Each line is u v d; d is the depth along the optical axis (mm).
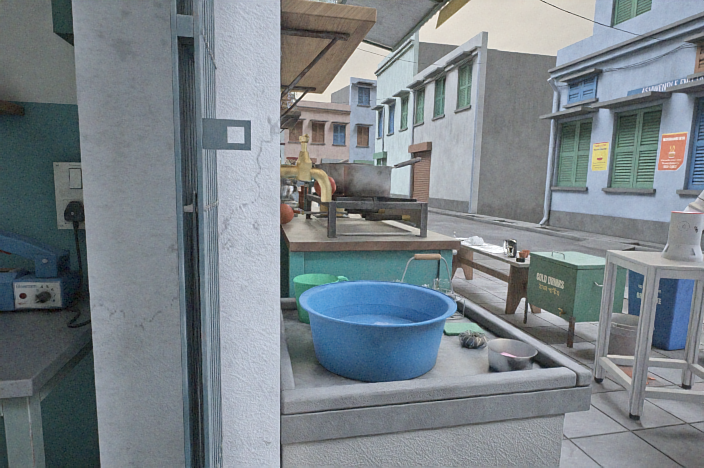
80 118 542
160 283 592
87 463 975
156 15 545
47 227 890
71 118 871
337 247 1286
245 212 603
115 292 581
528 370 802
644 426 1765
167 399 616
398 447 738
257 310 626
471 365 887
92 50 535
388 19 3278
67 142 876
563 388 795
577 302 2578
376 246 1312
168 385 613
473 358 923
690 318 2078
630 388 1831
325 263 1305
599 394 2029
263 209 608
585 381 799
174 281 595
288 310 1233
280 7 614
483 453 778
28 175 869
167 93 560
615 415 1846
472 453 773
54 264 797
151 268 586
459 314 1224
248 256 612
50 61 850
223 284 610
